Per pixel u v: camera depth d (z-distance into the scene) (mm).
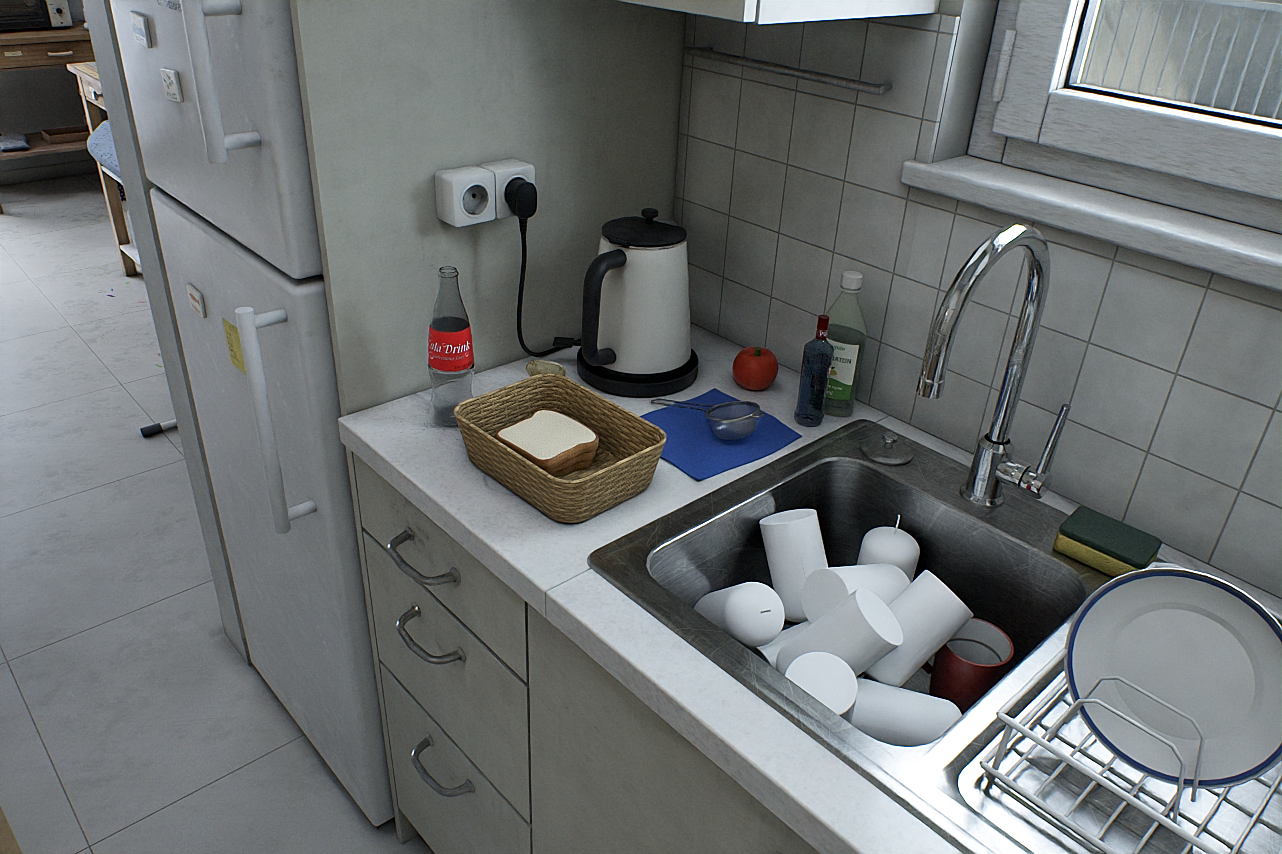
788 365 1440
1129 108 1029
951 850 720
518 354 1422
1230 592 733
